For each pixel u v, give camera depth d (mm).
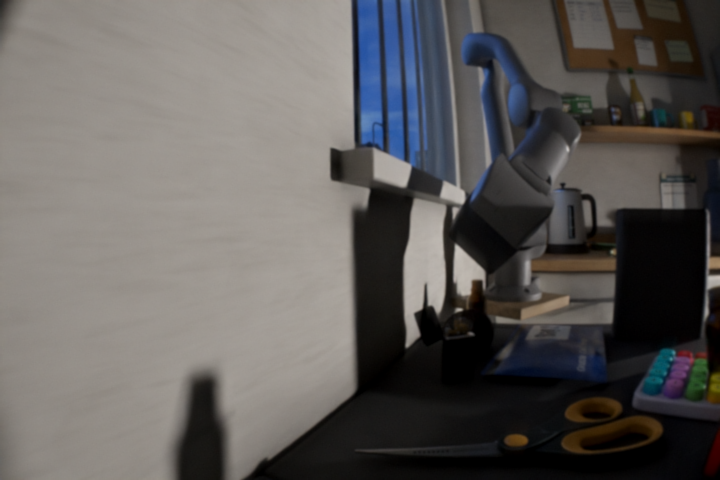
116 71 129
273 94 230
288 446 240
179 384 163
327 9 289
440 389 328
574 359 321
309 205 270
